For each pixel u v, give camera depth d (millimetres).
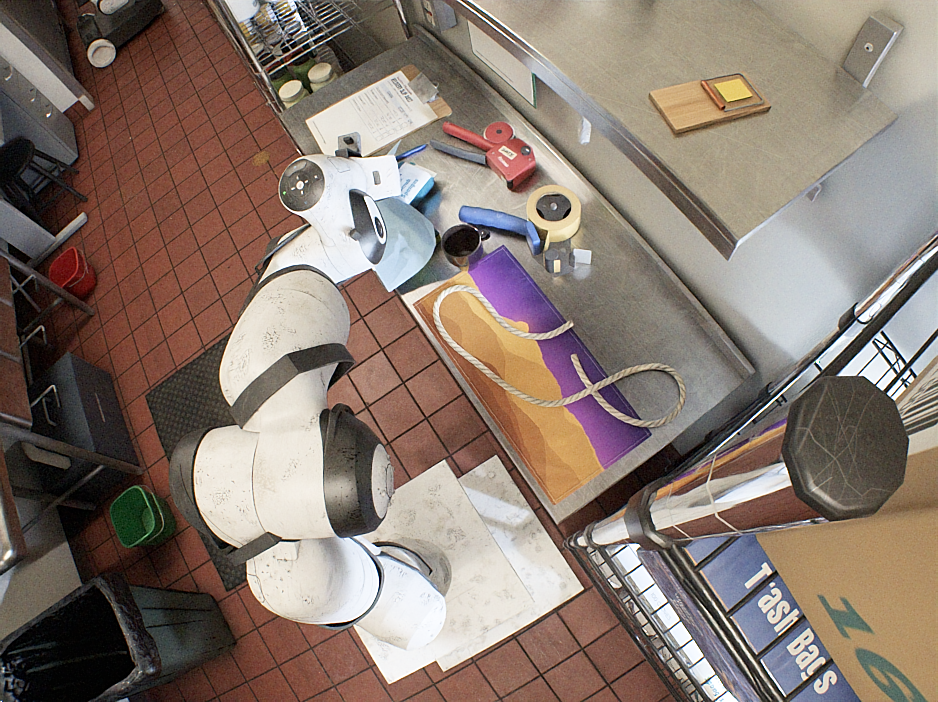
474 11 517
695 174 402
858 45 393
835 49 428
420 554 970
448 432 1964
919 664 121
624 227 1088
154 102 2886
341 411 501
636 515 221
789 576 186
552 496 973
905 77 381
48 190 2818
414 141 1284
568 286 1104
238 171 2536
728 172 399
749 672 208
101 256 2521
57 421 1891
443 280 1147
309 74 1617
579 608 1700
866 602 134
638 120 426
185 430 2106
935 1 333
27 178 2678
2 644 1277
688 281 1032
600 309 1078
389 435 1990
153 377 2222
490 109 1287
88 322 2392
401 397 2032
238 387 476
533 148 1229
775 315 820
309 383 496
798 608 310
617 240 1122
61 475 1806
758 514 99
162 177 2628
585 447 994
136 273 2434
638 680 1584
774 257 740
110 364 2285
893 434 75
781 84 423
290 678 1733
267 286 564
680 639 675
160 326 2304
